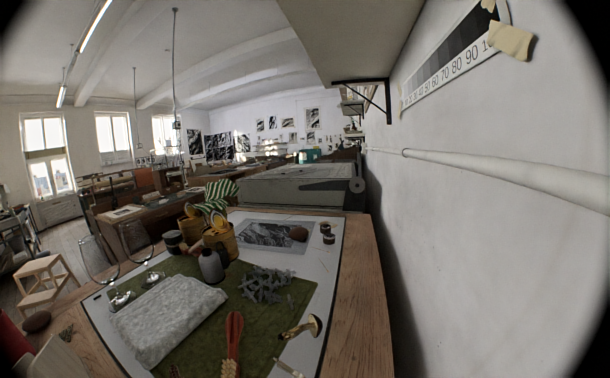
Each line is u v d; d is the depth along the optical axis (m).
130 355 0.150
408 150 0.285
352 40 0.258
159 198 1.863
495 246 0.091
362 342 0.192
